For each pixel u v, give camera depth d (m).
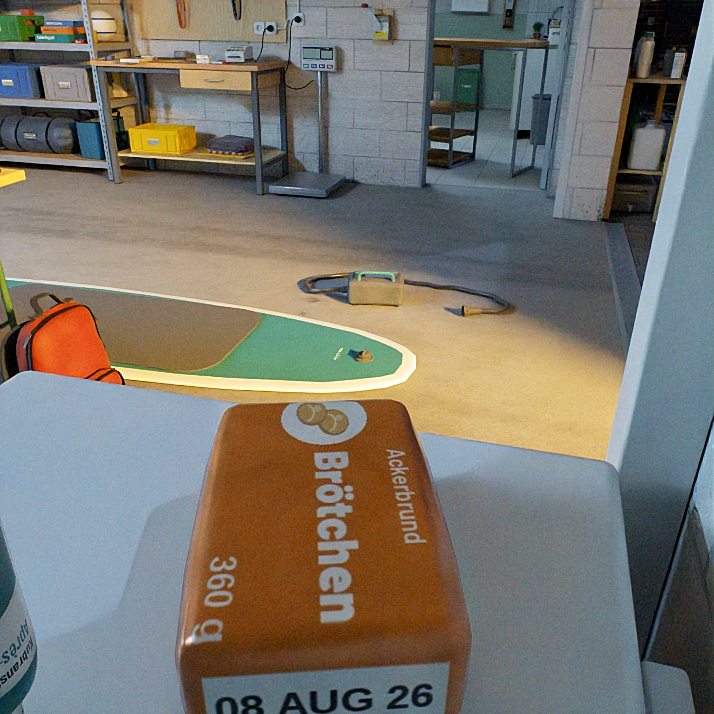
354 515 0.366
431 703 0.310
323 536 0.351
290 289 3.167
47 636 0.377
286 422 0.448
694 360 0.494
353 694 0.303
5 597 0.279
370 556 0.338
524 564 0.431
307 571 0.329
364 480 0.393
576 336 2.740
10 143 5.273
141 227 4.041
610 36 3.829
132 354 2.475
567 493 0.496
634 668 0.366
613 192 4.483
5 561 0.279
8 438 0.550
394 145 4.960
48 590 0.407
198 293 3.108
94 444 0.544
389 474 0.399
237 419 0.450
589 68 3.926
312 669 0.295
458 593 0.325
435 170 5.619
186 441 0.550
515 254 3.670
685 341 0.489
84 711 0.337
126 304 2.894
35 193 4.754
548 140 4.860
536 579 0.420
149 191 4.847
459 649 0.302
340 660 0.295
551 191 4.811
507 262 3.550
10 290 3.022
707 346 0.487
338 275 3.297
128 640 0.375
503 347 2.641
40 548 0.439
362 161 5.075
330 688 0.300
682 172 0.448
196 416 0.584
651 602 0.599
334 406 0.467
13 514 0.468
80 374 1.844
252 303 3.009
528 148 6.602
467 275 3.366
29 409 0.590
